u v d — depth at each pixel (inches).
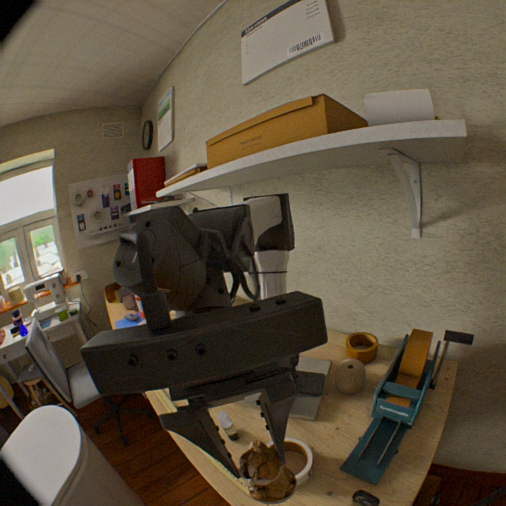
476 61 11.35
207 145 19.80
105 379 2.52
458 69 12.88
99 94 43.15
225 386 4.79
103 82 38.26
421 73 15.30
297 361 18.41
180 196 51.34
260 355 3.79
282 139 14.57
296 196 28.85
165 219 5.46
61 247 55.23
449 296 19.75
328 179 25.35
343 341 26.98
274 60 23.75
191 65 37.37
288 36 21.21
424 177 18.74
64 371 28.71
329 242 27.55
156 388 2.94
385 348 24.42
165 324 3.51
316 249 29.06
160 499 19.11
